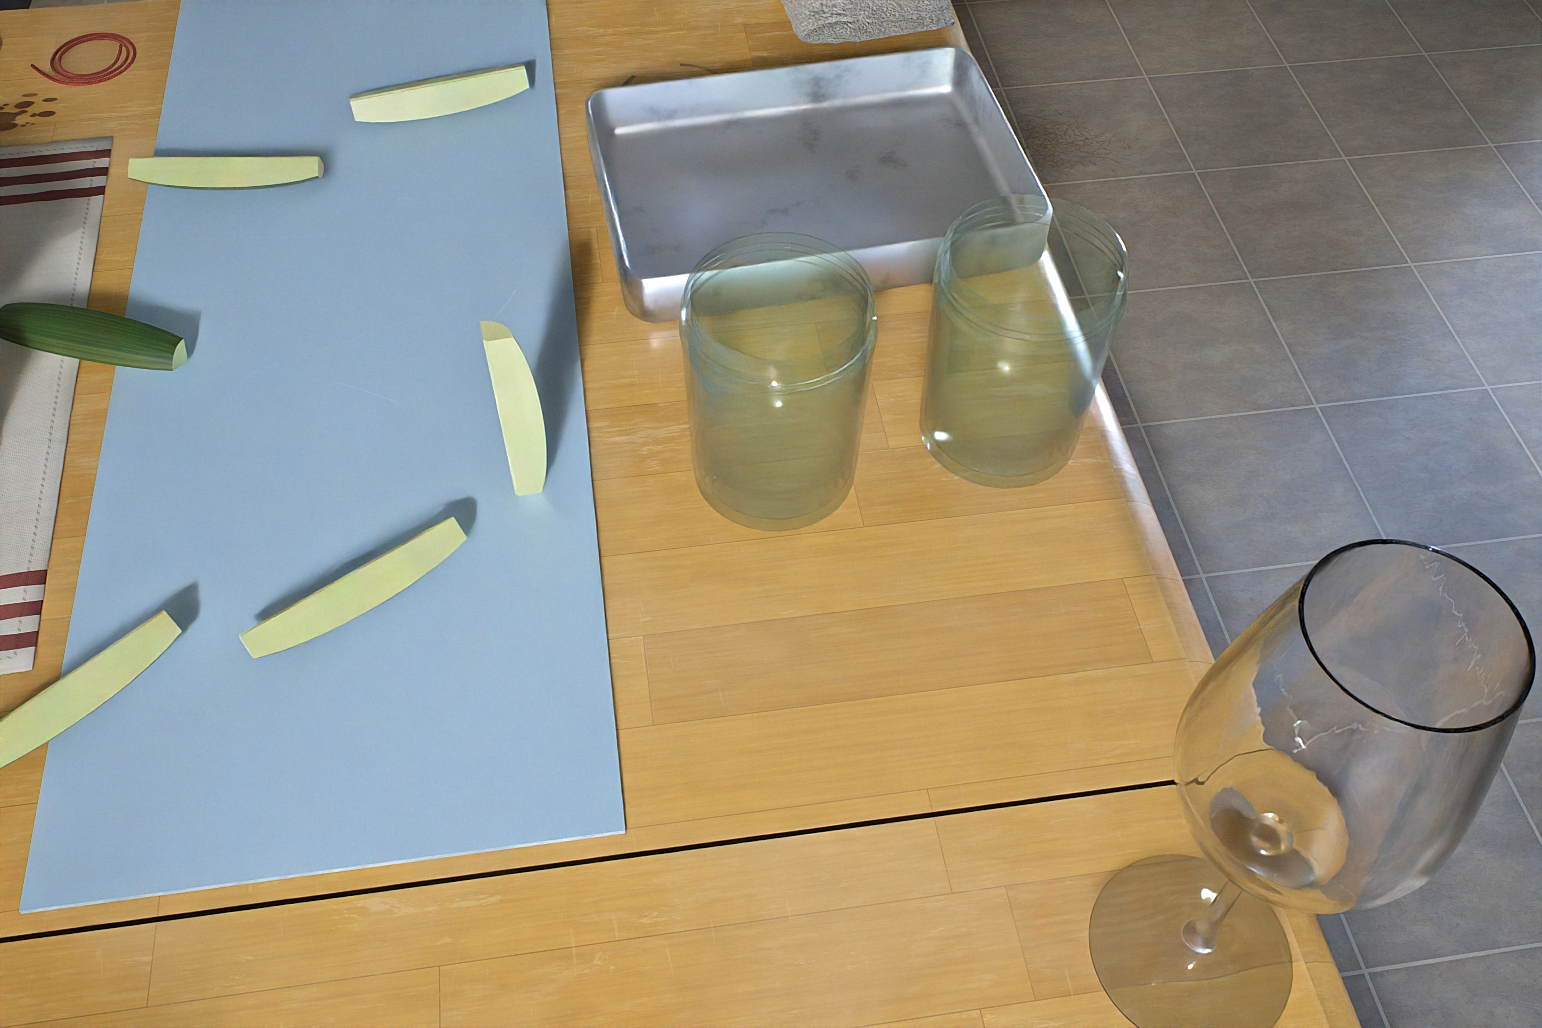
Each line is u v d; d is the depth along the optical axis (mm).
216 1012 523
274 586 636
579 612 630
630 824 571
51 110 848
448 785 578
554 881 556
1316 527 1625
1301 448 1698
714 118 842
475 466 680
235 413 699
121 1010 523
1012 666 620
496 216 791
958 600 640
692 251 776
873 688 612
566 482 675
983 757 592
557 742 590
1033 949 542
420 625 625
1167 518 1630
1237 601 1561
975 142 836
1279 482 1665
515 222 788
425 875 557
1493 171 2021
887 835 570
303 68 872
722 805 577
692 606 636
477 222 788
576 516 663
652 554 654
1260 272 1886
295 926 544
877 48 898
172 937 540
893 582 646
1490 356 1796
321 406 703
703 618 633
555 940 542
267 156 820
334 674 609
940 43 902
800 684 612
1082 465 690
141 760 583
